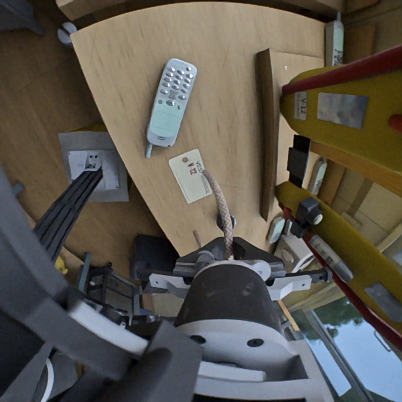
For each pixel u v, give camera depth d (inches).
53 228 8.77
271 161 10.93
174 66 5.62
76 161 19.30
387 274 3.92
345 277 5.97
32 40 12.25
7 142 21.11
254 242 20.17
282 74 7.17
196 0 5.70
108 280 55.64
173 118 7.29
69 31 14.18
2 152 21.47
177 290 3.62
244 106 8.73
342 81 3.81
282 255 21.29
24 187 29.80
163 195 11.04
